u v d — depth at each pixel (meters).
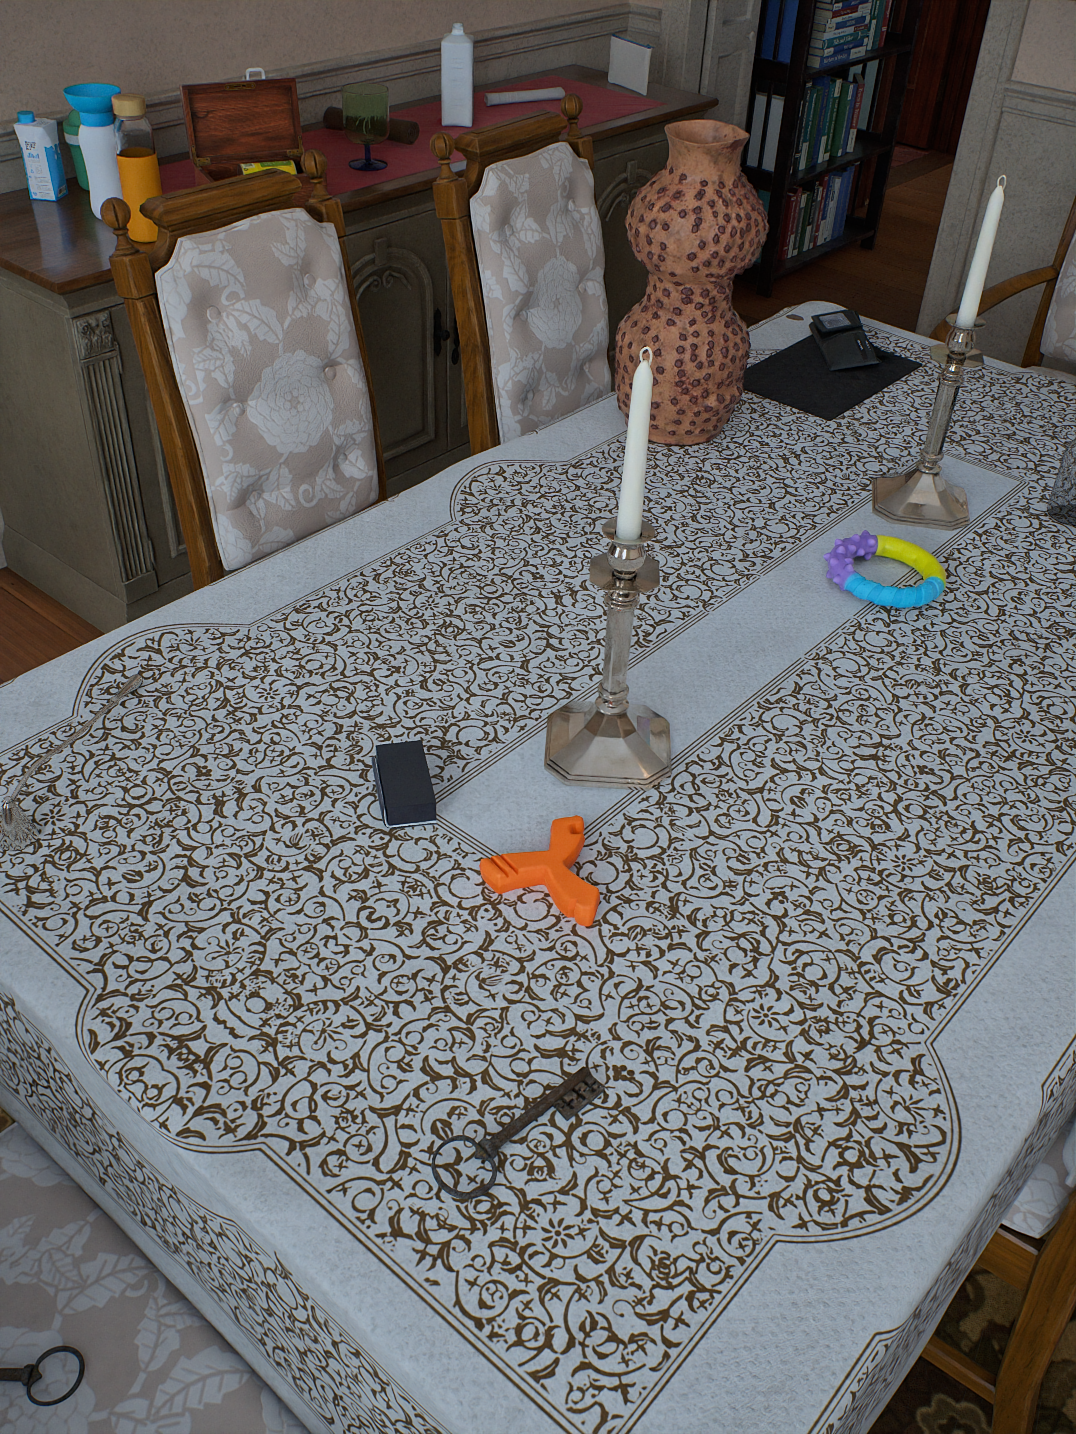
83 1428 1.021
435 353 2.989
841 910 1.131
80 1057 0.987
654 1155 0.935
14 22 2.417
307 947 1.074
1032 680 1.410
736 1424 0.788
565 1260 0.870
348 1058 0.990
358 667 1.381
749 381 1.989
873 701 1.369
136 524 2.545
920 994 1.061
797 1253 0.881
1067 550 1.631
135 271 1.729
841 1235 0.891
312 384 1.952
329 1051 0.994
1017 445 1.858
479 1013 1.028
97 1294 1.108
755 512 1.676
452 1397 0.796
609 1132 0.948
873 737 1.322
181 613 1.436
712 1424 0.790
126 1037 0.991
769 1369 0.816
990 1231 1.104
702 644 1.439
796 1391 0.802
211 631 1.422
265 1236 0.878
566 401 2.336
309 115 3.008
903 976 1.075
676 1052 1.006
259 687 1.347
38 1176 1.198
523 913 1.114
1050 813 1.241
